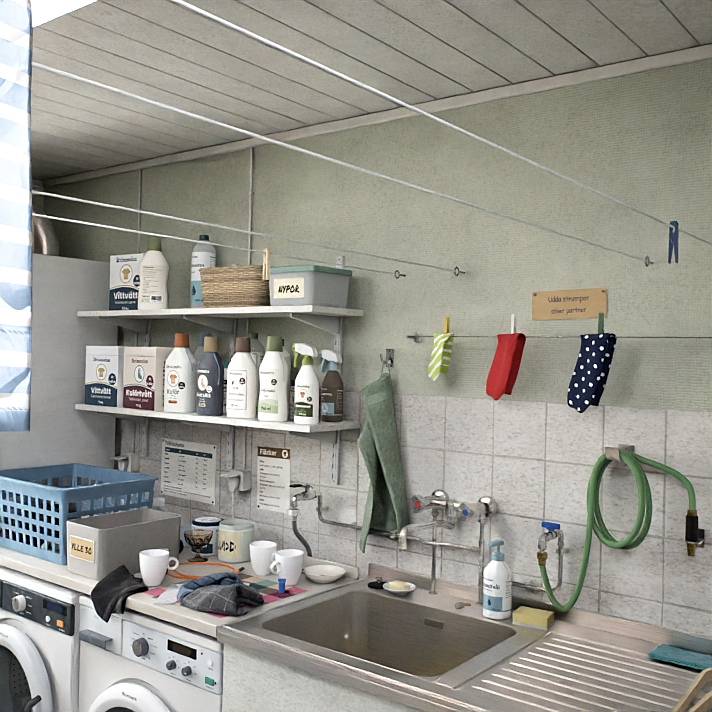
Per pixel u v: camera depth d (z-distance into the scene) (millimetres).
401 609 2221
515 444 2175
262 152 2775
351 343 2524
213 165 2925
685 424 1907
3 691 2674
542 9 1724
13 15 441
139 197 3168
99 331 3127
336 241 2568
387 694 1660
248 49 1991
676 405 1922
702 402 1886
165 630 2118
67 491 2453
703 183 1893
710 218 1882
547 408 2120
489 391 2162
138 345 3171
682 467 1910
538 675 1724
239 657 1954
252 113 2518
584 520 2054
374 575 2433
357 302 2512
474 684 1668
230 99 2384
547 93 2136
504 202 2208
